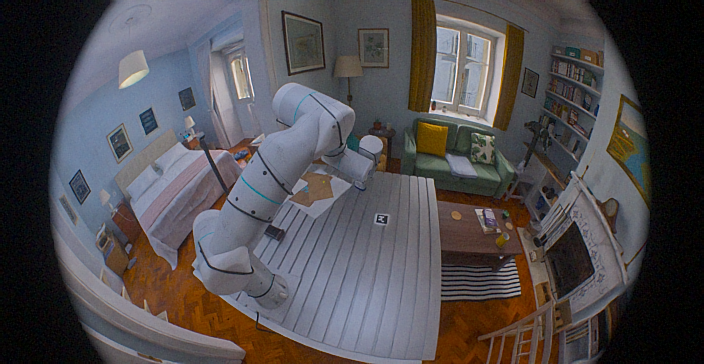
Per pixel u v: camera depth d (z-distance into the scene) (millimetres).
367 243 779
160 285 1050
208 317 983
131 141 1425
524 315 781
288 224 866
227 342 790
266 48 830
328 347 436
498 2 755
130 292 728
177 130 2583
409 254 710
